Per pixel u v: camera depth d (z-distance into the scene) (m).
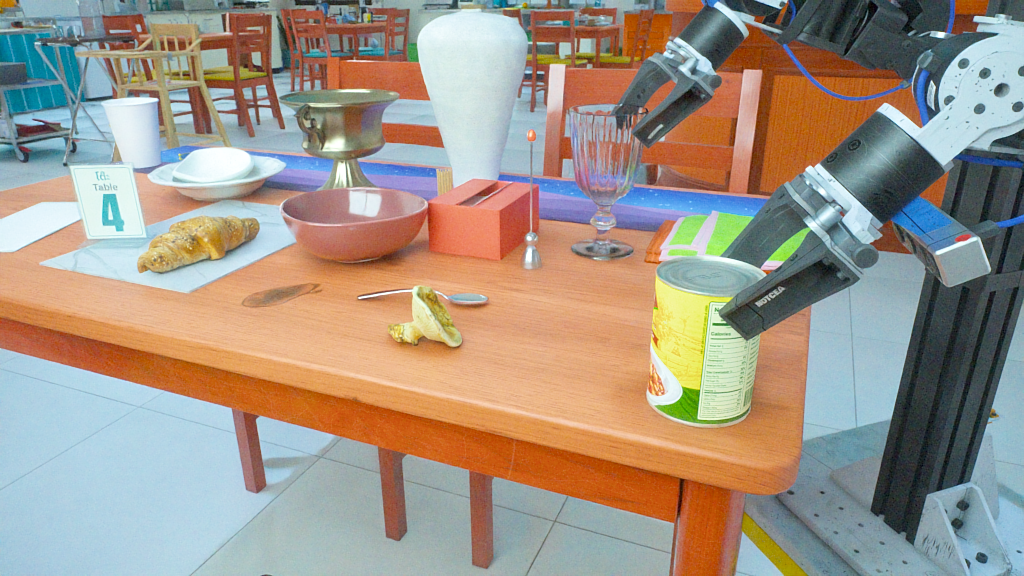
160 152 1.293
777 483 0.468
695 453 0.478
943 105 0.405
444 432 0.618
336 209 0.884
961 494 0.749
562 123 1.454
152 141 1.260
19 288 0.748
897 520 0.780
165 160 1.324
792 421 0.507
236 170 1.128
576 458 0.572
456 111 1.010
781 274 0.424
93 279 0.771
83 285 0.755
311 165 1.277
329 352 0.609
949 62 0.403
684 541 0.552
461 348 0.615
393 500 1.415
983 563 0.732
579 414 0.517
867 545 0.765
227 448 1.758
